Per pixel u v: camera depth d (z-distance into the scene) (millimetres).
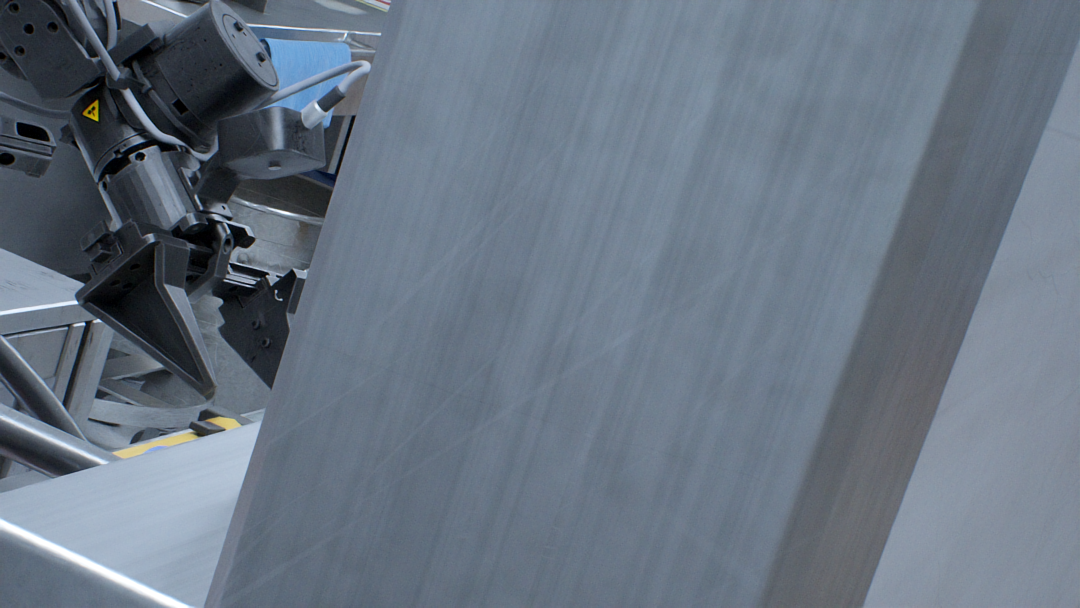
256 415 1405
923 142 210
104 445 3917
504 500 228
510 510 228
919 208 212
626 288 221
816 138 213
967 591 379
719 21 215
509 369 226
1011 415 340
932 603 338
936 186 211
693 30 216
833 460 217
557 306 224
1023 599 495
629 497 223
